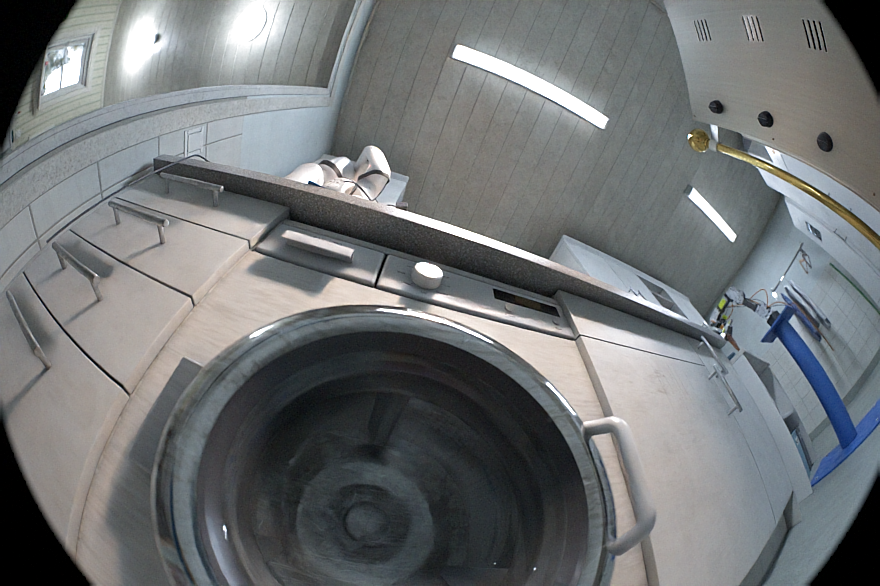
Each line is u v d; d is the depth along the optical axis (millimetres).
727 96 330
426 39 1320
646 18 1034
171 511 72
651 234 2127
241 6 930
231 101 578
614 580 143
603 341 483
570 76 1431
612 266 1880
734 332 2239
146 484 88
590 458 232
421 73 1464
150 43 774
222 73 1248
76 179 149
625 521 209
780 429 485
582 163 1805
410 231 511
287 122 1007
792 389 1195
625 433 220
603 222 2084
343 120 1629
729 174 1669
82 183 170
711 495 226
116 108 188
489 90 1533
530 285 586
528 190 1953
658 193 1890
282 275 353
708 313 2716
